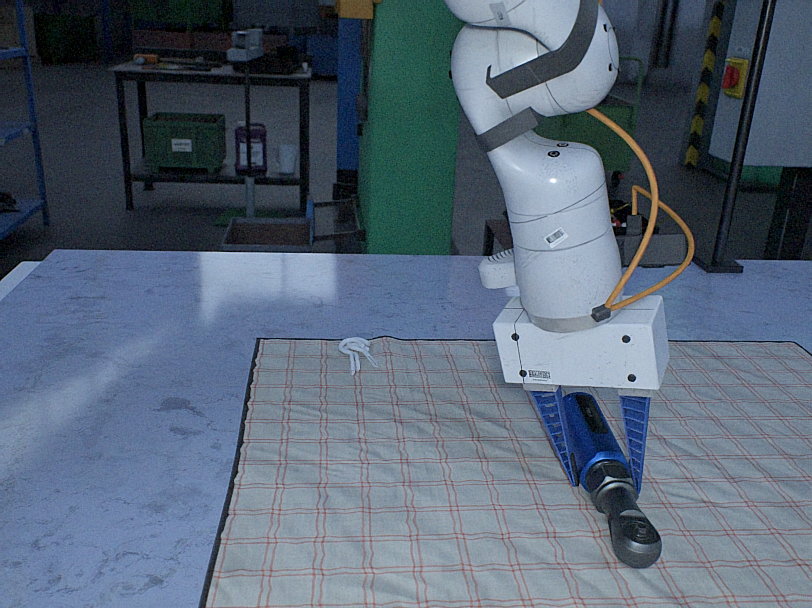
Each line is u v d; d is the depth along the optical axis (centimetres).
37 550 58.1
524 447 74.1
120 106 448.2
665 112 1001.5
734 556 60.8
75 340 91.9
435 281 116.1
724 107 203.8
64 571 56.2
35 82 999.8
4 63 1127.6
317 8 1213.5
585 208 52.7
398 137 340.6
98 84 1011.0
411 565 58.2
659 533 62.9
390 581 56.5
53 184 517.6
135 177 463.8
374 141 340.2
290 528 61.5
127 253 121.8
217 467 69.0
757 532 63.8
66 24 1219.4
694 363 93.2
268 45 1103.6
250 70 449.5
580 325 56.0
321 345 93.3
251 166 449.7
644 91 1229.2
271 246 318.5
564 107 50.1
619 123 558.3
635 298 56.0
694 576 58.5
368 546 60.0
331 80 1182.1
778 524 64.9
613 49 49.1
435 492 66.8
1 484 65.4
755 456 74.5
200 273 114.9
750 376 90.7
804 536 63.6
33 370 84.5
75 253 120.7
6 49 385.8
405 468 70.0
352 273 117.8
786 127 195.2
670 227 485.8
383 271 119.3
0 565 56.5
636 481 64.6
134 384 82.5
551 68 46.9
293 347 92.5
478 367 89.7
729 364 93.4
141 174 463.5
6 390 80.2
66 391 80.5
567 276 54.3
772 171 590.2
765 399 85.5
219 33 1156.2
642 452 62.5
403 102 335.4
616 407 82.3
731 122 200.2
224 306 103.5
